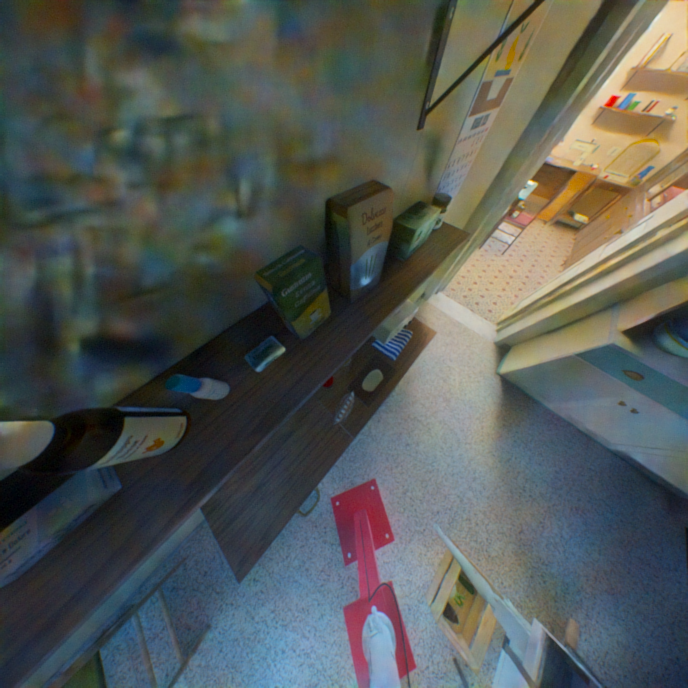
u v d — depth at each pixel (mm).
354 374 829
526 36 390
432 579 1065
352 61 191
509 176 1026
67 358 172
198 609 981
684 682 901
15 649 138
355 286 287
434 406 1575
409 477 1317
